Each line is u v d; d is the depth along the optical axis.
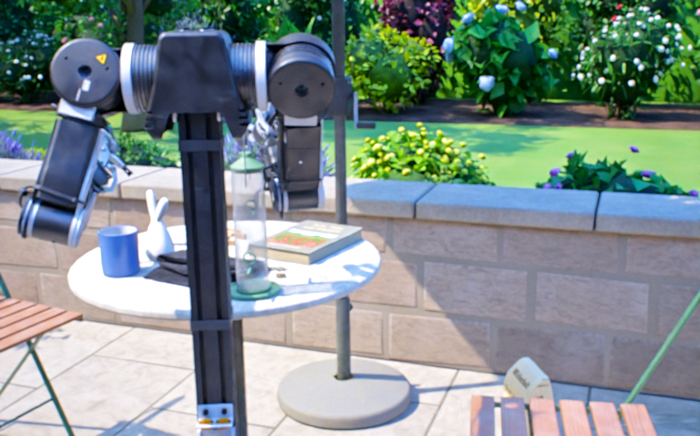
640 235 2.596
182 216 3.164
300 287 1.634
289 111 1.189
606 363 2.735
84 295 1.615
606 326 2.704
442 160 3.487
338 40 2.406
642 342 2.675
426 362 2.960
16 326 2.168
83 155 1.152
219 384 1.288
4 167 3.570
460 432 2.480
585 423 1.610
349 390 2.610
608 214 2.592
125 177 3.303
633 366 2.703
